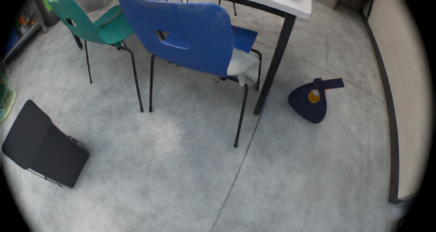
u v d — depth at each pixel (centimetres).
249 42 85.5
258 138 109.5
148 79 129.6
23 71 137.1
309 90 102.5
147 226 81.2
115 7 105.2
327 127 114.4
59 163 73.9
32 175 84.7
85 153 94.4
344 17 206.6
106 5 193.2
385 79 137.8
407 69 100.8
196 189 93.4
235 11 170.8
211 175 97.6
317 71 141.1
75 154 85.8
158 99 121.1
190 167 99.4
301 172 98.8
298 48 154.7
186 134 109.3
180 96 122.8
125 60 139.6
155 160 100.4
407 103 96.0
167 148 104.4
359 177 95.3
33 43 164.9
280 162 102.0
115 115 113.7
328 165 100.6
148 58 140.7
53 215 74.4
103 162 97.2
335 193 91.1
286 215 86.2
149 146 104.4
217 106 119.8
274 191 93.4
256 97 124.5
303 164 101.3
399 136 98.0
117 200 86.7
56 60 142.8
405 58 104.6
